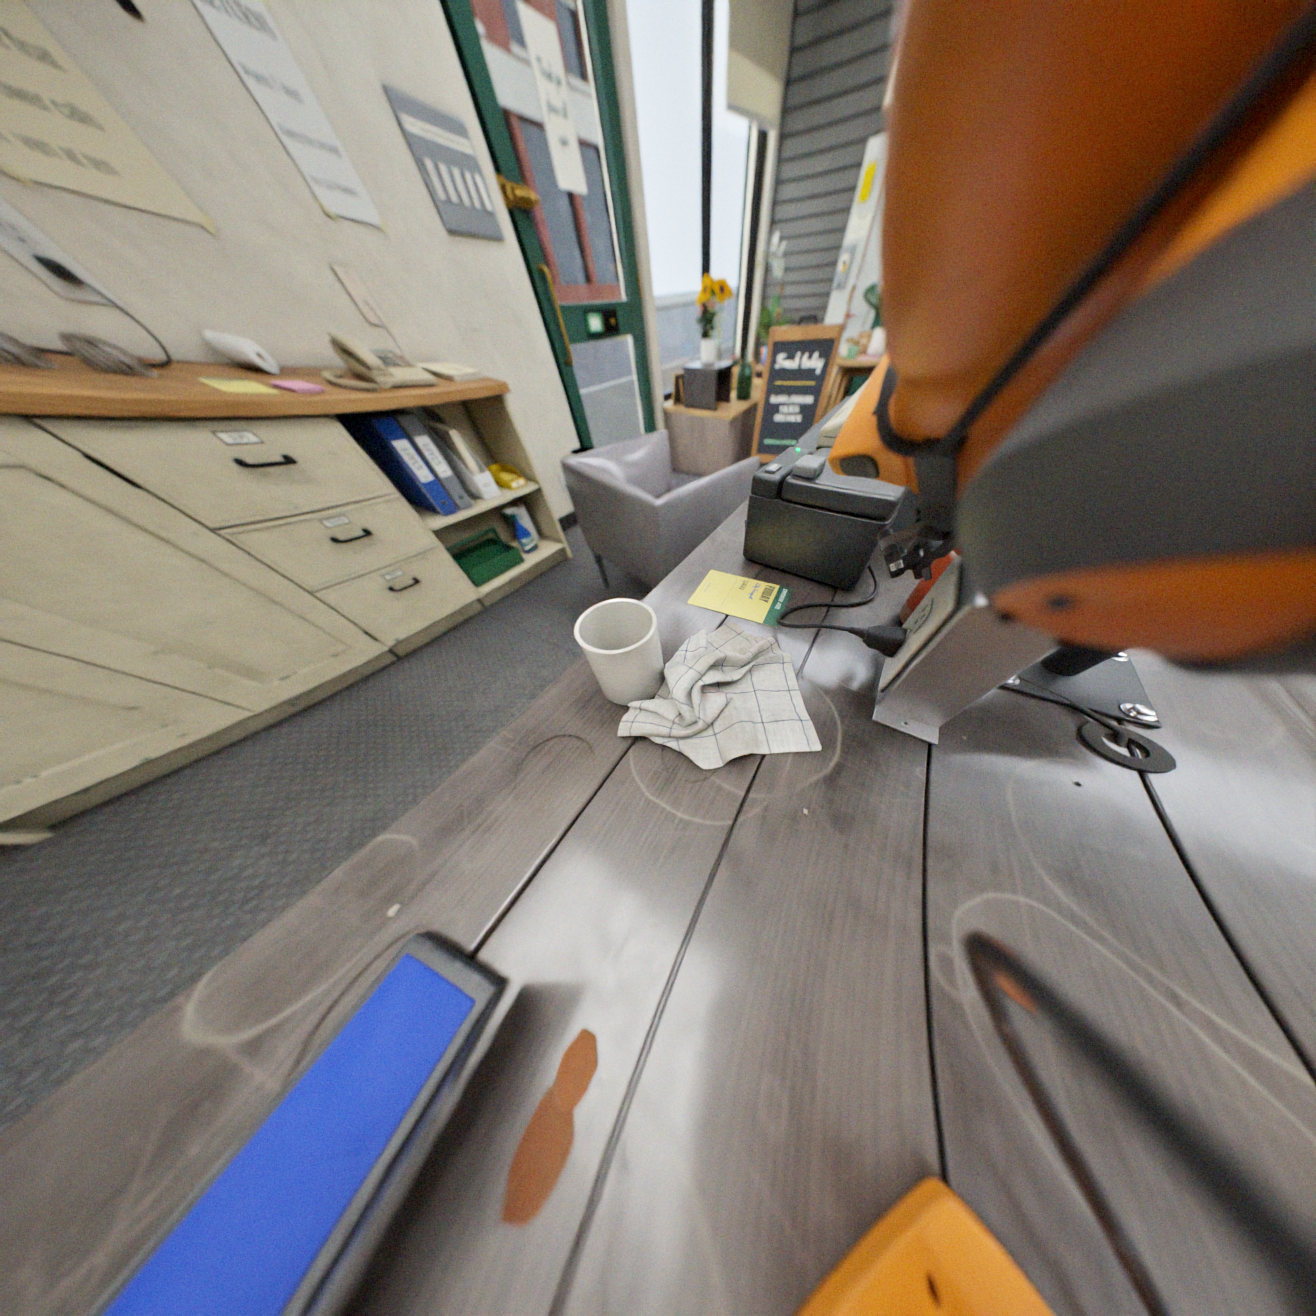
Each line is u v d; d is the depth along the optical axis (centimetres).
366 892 25.1
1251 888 25.8
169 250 120.6
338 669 142.6
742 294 384.2
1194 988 22.6
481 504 167.9
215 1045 21.8
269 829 115.2
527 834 26.8
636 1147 18.3
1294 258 6.3
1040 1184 18.4
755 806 27.9
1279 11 8.8
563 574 212.4
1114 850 26.5
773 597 47.3
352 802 118.8
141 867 111.8
